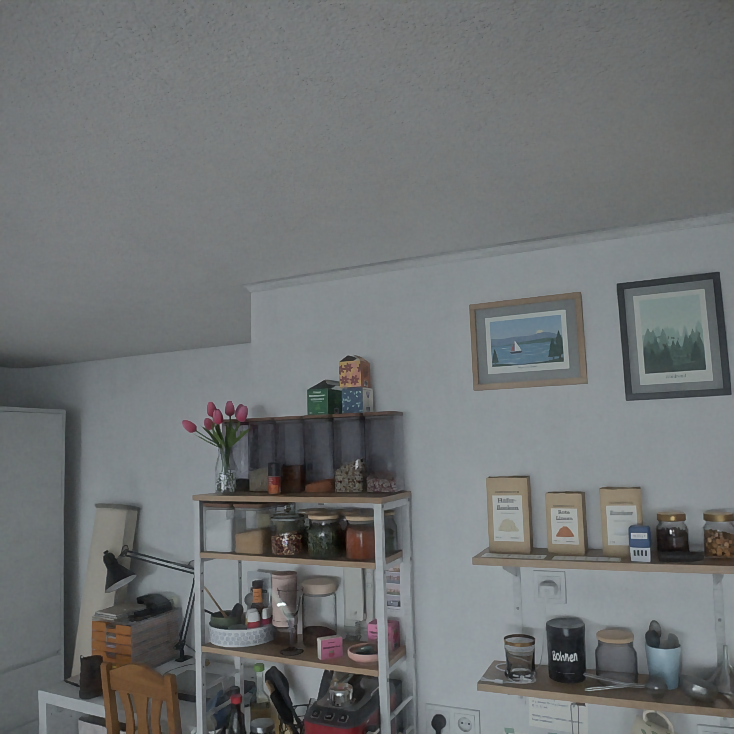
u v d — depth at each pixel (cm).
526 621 162.5
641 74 92.0
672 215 153.0
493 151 117.0
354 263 188.3
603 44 84.7
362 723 144.4
